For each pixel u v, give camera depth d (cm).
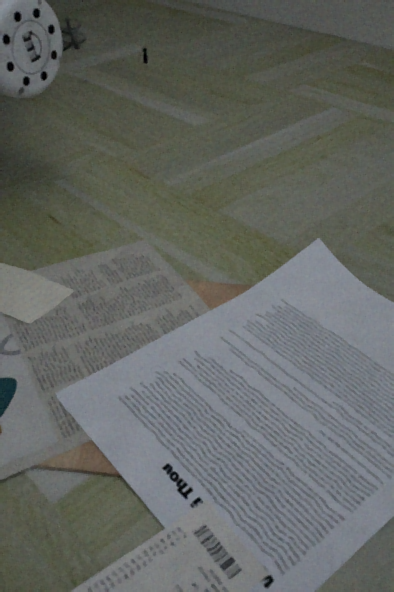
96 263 57.4
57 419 42.3
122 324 50.2
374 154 75.0
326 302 51.8
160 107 88.9
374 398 43.4
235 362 46.3
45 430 41.6
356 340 48.1
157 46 113.0
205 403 43.1
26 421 42.3
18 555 34.9
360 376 45.0
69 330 49.8
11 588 33.4
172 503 37.1
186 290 53.4
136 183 70.5
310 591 32.8
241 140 79.2
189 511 36.6
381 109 86.3
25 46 57.0
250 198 67.0
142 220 63.9
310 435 40.8
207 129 82.2
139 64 104.9
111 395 43.8
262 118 84.8
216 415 42.3
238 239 60.6
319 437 40.6
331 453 39.6
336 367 45.7
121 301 52.6
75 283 54.9
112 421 41.9
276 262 57.3
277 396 43.6
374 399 43.3
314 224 62.5
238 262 57.4
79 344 48.4
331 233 61.0
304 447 40.0
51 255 59.1
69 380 45.1
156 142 79.3
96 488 38.3
